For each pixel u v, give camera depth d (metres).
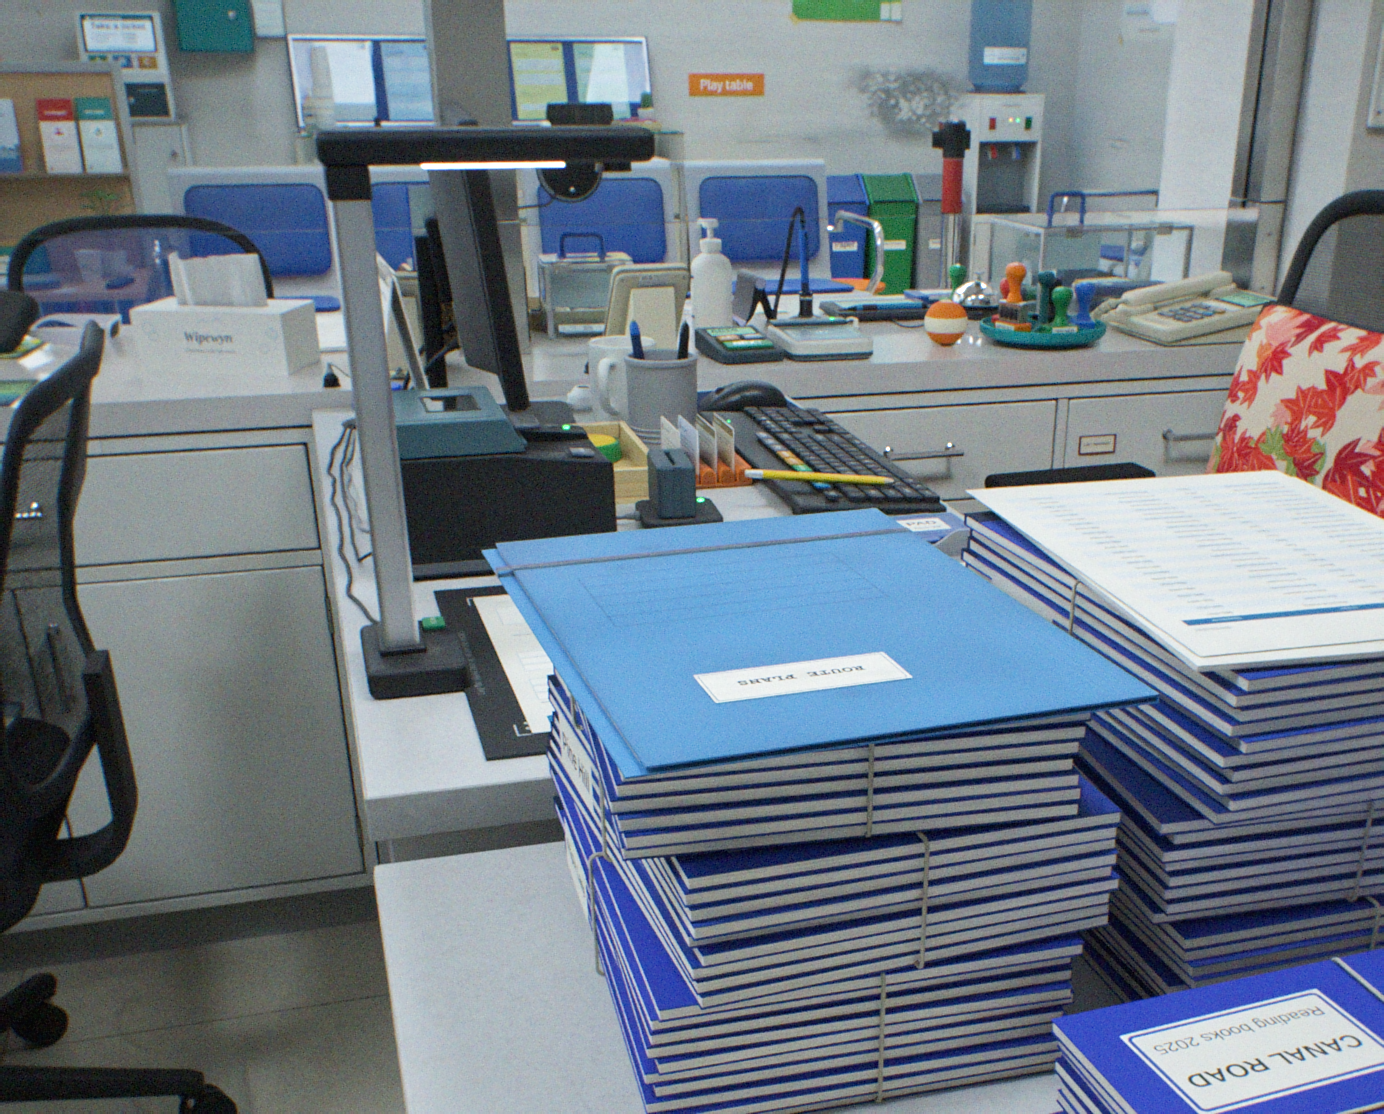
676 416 1.758
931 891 0.689
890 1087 0.735
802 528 0.899
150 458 1.949
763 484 1.649
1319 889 0.770
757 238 5.530
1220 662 0.691
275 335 2.038
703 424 1.656
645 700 0.663
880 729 0.637
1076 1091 0.696
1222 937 0.757
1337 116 2.315
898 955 0.701
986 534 0.905
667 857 0.677
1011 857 0.699
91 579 1.990
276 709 2.134
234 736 2.133
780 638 0.733
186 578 2.025
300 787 2.192
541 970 0.842
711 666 0.699
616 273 2.072
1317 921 0.772
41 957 2.228
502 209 2.124
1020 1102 0.740
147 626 2.036
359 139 0.974
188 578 2.025
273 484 2.006
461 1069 0.760
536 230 5.337
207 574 2.033
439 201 1.598
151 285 3.079
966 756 0.671
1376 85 2.256
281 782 2.181
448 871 0.941
